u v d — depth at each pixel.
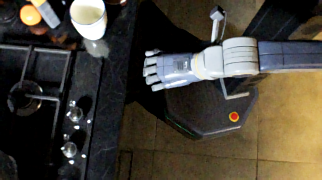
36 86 0.693
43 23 0.758
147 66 0.686
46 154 0.648
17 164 0.598
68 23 0.761
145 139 1.546
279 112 1.626
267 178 1.510
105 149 0.667
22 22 0.756
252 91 1.394
